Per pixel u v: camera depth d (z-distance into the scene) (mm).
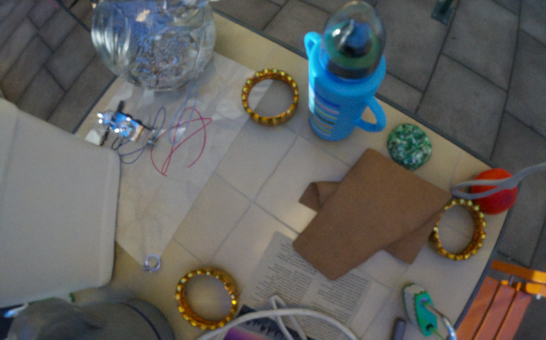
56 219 204
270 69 347
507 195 232
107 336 159
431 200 259
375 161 301
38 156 194
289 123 338
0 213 142
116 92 377
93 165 273
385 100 339
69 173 232
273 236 288
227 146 332
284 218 295
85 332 149
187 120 349
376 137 322
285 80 351
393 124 326
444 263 257
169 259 283
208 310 258
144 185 319
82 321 159
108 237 277
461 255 243
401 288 253
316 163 316
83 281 220
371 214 268
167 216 303
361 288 257
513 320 382
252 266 276
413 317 218
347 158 316
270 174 315
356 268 267
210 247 287
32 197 180
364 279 261
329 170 312
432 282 250
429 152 295
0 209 143
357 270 266
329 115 243
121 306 214
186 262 281
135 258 284
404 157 296
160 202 310
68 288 197
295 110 336
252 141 332
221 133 339
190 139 339
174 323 252
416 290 228
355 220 269
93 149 277
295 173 314
